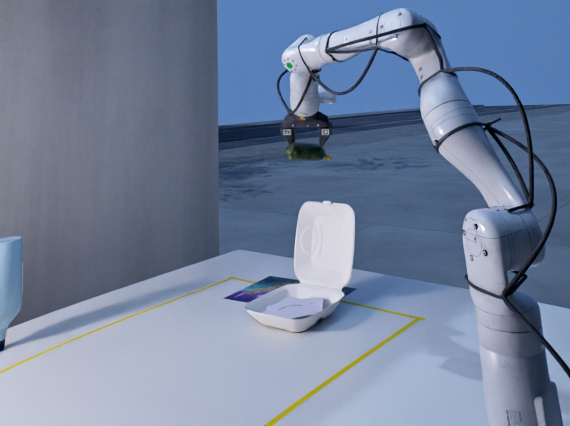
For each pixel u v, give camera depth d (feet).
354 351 3.966
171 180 7.428
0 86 5.941
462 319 4.440
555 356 2.489
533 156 3.024
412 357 3.845
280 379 3.632
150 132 7.274
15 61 6.091
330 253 5.055
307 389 3.497
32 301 5.928
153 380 3.729
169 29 7.728
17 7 6.186
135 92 7.180
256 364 3.847
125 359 4.054
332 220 5.130
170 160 7.457
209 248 7.769
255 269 5.970
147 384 3.685
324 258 5.060
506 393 2.701
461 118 3.247
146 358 4.043
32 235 5.997
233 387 3.569
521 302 2.757
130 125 7.062
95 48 6.833
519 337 2.716
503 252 2.754
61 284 6.167
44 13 6.407
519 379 2.689
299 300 4.711
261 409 3.313
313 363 3.819
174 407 3.401
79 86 6.610
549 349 2.509
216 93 8.234
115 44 7.050
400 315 4.563
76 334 4.558
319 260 5.079
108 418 3.366
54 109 6.347
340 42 4.095
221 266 6.143
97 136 6.702
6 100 5.968
